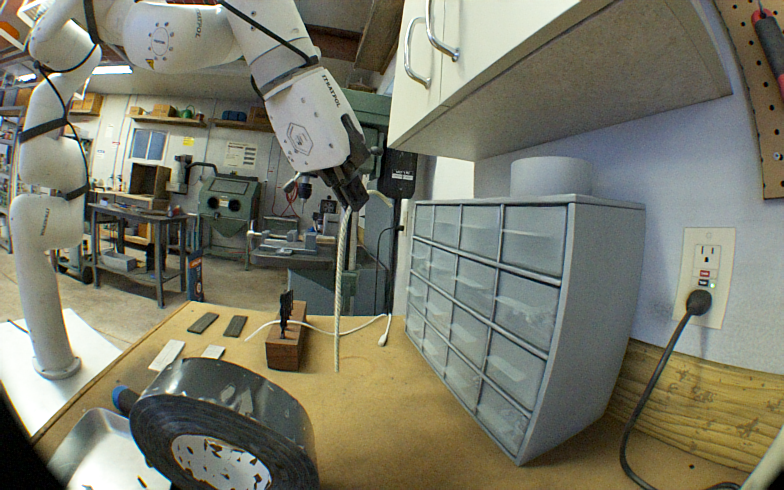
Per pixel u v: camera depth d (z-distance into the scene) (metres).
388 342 0.483
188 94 3.643
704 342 0.150
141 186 3.199
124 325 1.075
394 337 0.509
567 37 0.172
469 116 0.379
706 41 0.111
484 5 0.254
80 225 0.224
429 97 0.392
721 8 0.129
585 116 0.317
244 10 0.195
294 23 0.226
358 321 0.572
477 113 0.364
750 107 0.131
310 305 1.102
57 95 0.144
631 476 0.097
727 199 0.163
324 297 1.128
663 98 0.217
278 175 4.306
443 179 0.884
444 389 0.332
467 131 0.451
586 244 0.200
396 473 0.166
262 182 4.156
